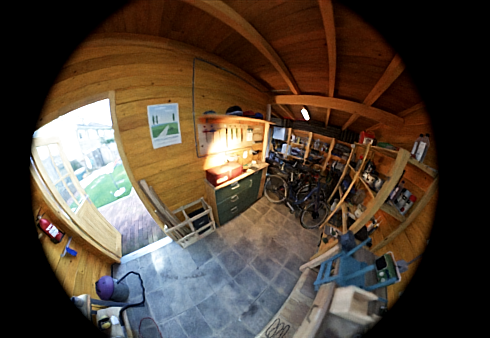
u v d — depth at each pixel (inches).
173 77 21.22
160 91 21.21
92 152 111.80
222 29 10.44
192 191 48.67
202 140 41.37
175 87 23.84
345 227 25.03
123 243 33.71
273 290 26.07
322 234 46.59
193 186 48.04
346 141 64.41
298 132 122.16
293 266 35.29
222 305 20.82
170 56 15.51
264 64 27.63
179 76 22.32
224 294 25.67
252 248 48.31
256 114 49.16
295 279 28.62
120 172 127.45
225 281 31.56
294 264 36.17
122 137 18.79
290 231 56.35
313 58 14.41
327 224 48.36
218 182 44.39
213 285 29.24
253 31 10.13
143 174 28.74
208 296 24.05
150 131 25.40
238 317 15.90
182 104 28.98
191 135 37.39
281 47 15.18
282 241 50.58
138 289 15.93
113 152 182.44
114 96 10.99
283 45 13.99
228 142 51.98
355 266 8.32
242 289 28.04
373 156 27.94
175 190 41.51
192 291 24.90
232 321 14.21
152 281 22.99
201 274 33.56
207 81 30.00
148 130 24.77
